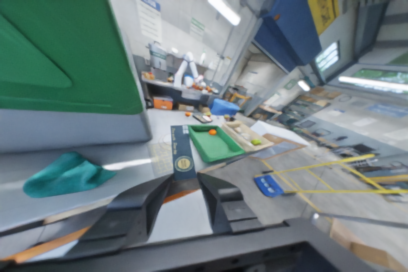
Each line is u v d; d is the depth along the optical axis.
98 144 0.353
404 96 2.727
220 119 1.022
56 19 0.077
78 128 0.269
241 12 1.424
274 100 4.130
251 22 1.547
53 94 0.140
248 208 0.052
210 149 0.530
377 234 1.262
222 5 1.105
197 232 0.284
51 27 0.080
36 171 0.251
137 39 1.322
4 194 0.206
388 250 1.122
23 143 0.252
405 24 2.248
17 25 0.076
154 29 1.293
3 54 0.089
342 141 3.914
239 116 4.232
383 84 2.494
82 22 0.081
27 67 0.102
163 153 0.421
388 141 3.132
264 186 1.232
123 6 1.073
